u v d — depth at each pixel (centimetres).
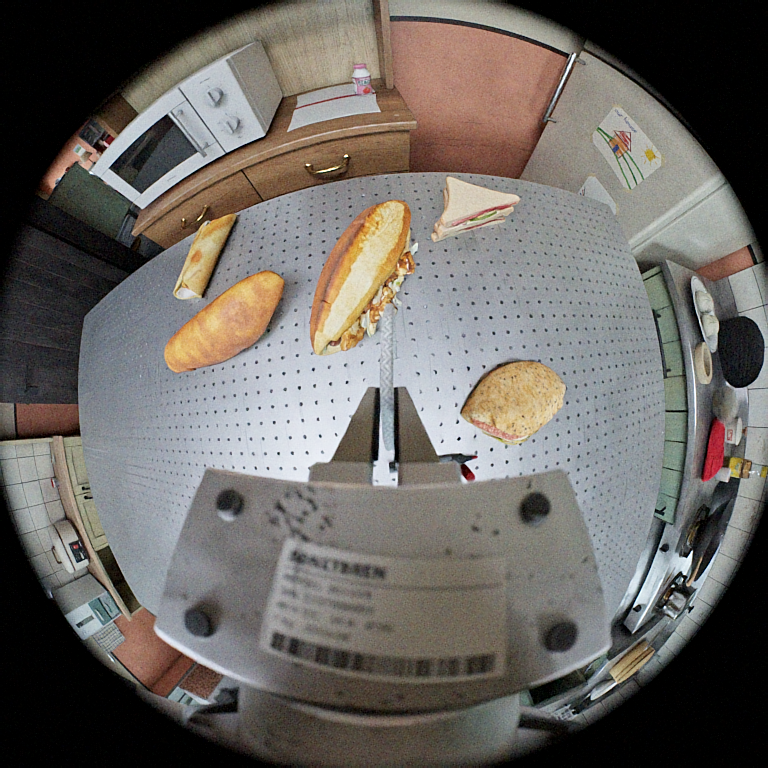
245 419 36.3
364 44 19.5
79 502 43.9
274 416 36.0
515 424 27.9
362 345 36.6
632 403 32.4
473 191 27.8
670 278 28.7
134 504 37.4
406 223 30.0
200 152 26.0
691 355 26.7
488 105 43.4
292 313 36.7
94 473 39.4
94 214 50.6
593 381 33.3
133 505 37.4
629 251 33.7
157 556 36.3
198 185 34.0
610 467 32.1
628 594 36.5
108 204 59.4
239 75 13.4
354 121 31.9
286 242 37.6
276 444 35.7
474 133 59.5
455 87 37.5
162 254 40.3
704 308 23.4
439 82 36.1
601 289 33.9
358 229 26.5
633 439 31.9
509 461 33.6
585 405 33.2
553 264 34.8
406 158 43.6
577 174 42.9
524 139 57.0
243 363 36.8
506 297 35.0
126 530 37.4
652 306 39.4
